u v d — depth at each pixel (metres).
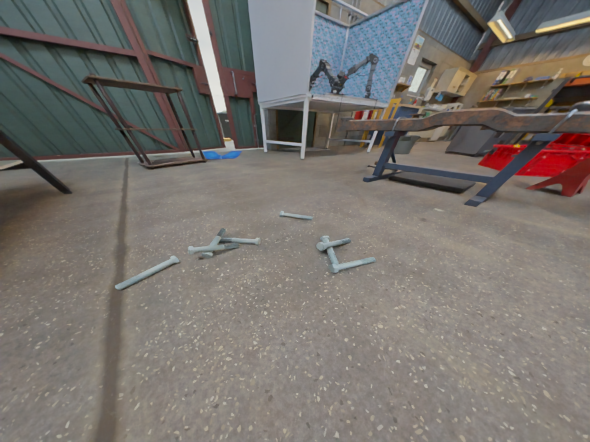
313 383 0.247
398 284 0.405
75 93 1.655
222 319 0.328
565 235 0.597
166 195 0.930
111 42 1.599
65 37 1.465
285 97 1.737
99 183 1.123
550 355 0.279
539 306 0.356
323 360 0.271
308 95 1.543
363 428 0.210
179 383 0.246
